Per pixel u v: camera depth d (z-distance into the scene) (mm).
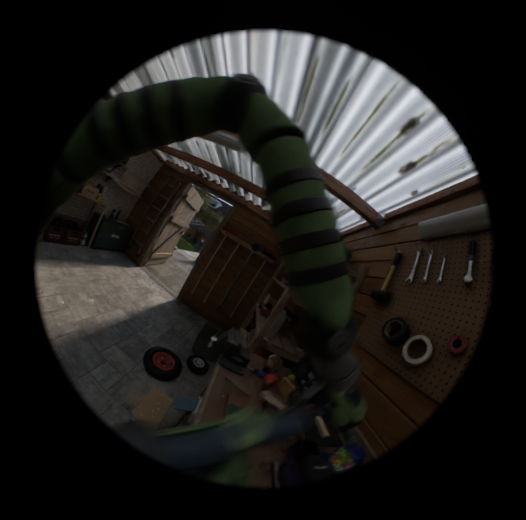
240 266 2441
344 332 130
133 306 1392
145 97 74
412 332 361
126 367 701
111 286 1330
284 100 577
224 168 1775
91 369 441
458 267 268
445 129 193
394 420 201
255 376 543
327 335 135
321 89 423
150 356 925
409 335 367
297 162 133
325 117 562
